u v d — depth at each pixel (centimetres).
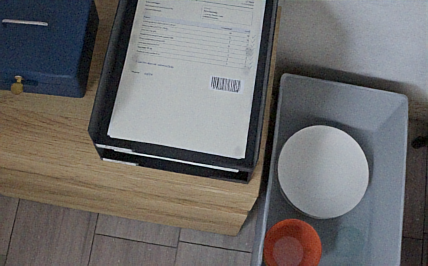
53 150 95.5
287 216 138.2
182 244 135.4
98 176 100.0
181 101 90.5
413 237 138.4
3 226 134.5
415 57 119.1
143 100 90.2
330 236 137.1
